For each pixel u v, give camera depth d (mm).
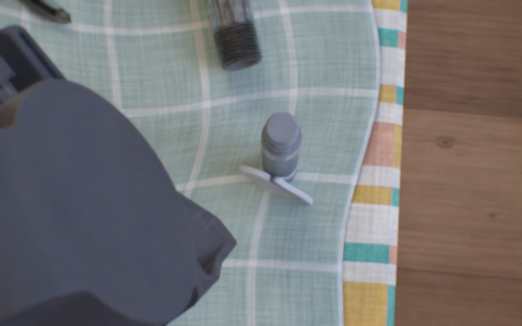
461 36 1582
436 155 1559
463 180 1555
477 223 1547
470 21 1585
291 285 635
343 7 657
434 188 1553
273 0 658
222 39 636
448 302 1532
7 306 238
